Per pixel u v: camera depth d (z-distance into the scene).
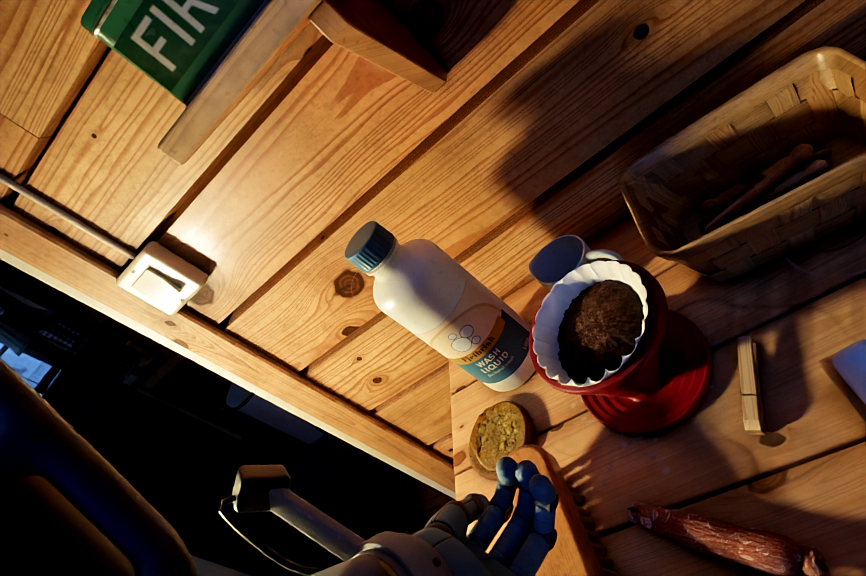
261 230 0.565
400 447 0.815
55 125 0.497
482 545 0.305
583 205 0.548
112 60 0.450
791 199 0.337
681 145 0.456
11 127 0.487
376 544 0.223
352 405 0.763
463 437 0.529
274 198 0.539
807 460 0.310
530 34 0.440
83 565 0.149
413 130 0.493
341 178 0.525
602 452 0.406
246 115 0.482
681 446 0.364
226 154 0.525
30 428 0.152
